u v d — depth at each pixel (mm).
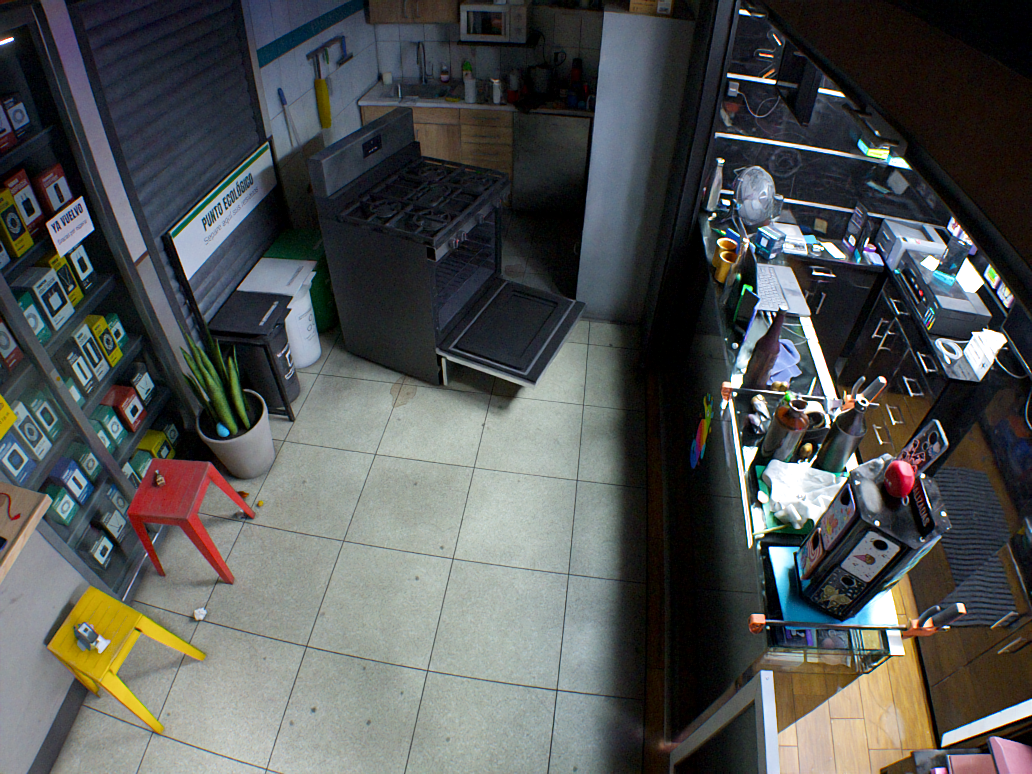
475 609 2346
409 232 2606
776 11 1250
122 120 1947
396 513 2667
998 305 2240
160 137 2186
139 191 2132
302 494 2722
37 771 1656
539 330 3184
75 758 1767
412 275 2764
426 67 4399
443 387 3250
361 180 2815
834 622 1297
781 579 1386
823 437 1683
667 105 2721
